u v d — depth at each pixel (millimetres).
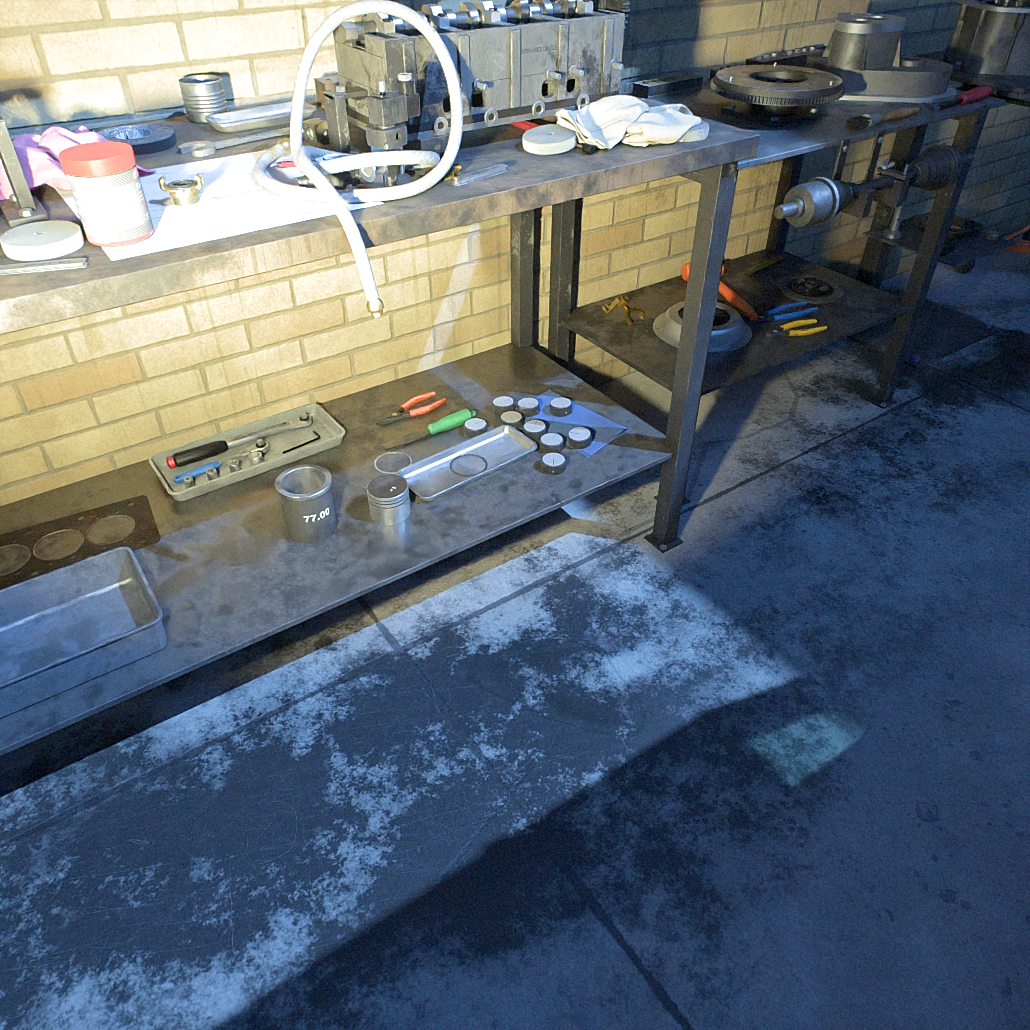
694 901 1233
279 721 1487
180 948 1178
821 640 1643
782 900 1235
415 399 1839
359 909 1223
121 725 1479
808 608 1713
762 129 1647
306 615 1338
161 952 1174
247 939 1188
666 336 2018
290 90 1506
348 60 1186
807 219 1529
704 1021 1107
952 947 1182
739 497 2007
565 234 1958
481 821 1334
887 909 1225
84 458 1645
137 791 1375
